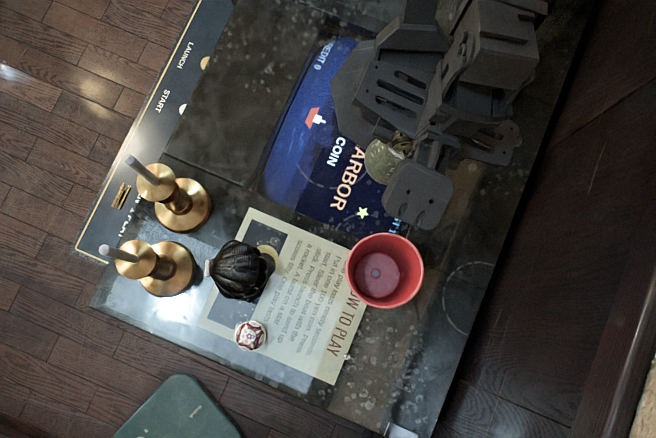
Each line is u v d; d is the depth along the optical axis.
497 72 0.391
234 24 0.932
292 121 0.948
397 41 0.747
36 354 1.443
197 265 0.866
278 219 0.881
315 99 0.955
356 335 0.857
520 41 0.383
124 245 0.704
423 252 0.881
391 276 0.859
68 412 1.423
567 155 0.816
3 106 1.545
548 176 0.861
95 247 0.950
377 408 0.841
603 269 0.566
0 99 1.548
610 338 0.475
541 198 0.850
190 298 0.858
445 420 0.846
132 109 1.556
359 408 0.840
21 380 1.432
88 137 1.539
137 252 0.700
